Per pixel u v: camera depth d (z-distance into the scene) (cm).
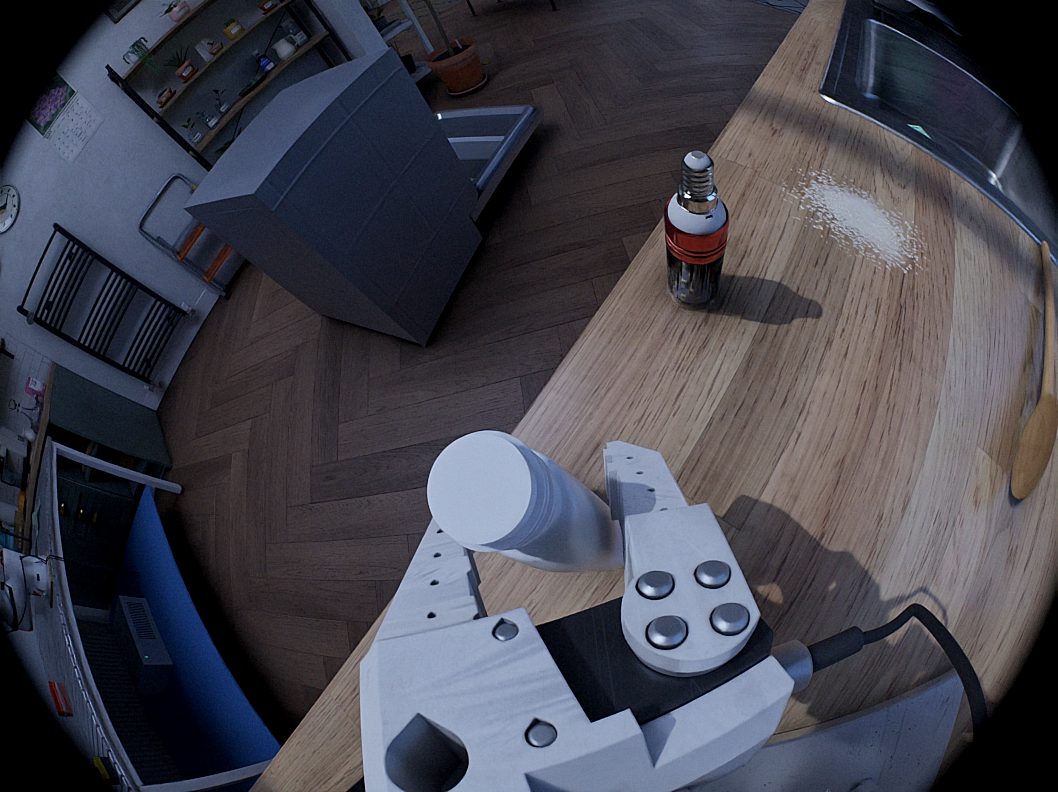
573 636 6.2
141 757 75.6
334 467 137.6
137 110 105.0
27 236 78.9
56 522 70.6
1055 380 10.2
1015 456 11.4
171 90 115.0
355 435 139.2
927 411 15.4
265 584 130.9
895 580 13.4
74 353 135.9
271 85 162.7
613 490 11.9
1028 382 11.9
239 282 207.5
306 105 80.7
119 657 122.7
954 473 13.6
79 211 105.7
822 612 14.5
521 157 164.0
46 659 54.0
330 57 178.0
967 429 13.8
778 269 21.0
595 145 154.1
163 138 129.4
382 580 118.0
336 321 162.3
